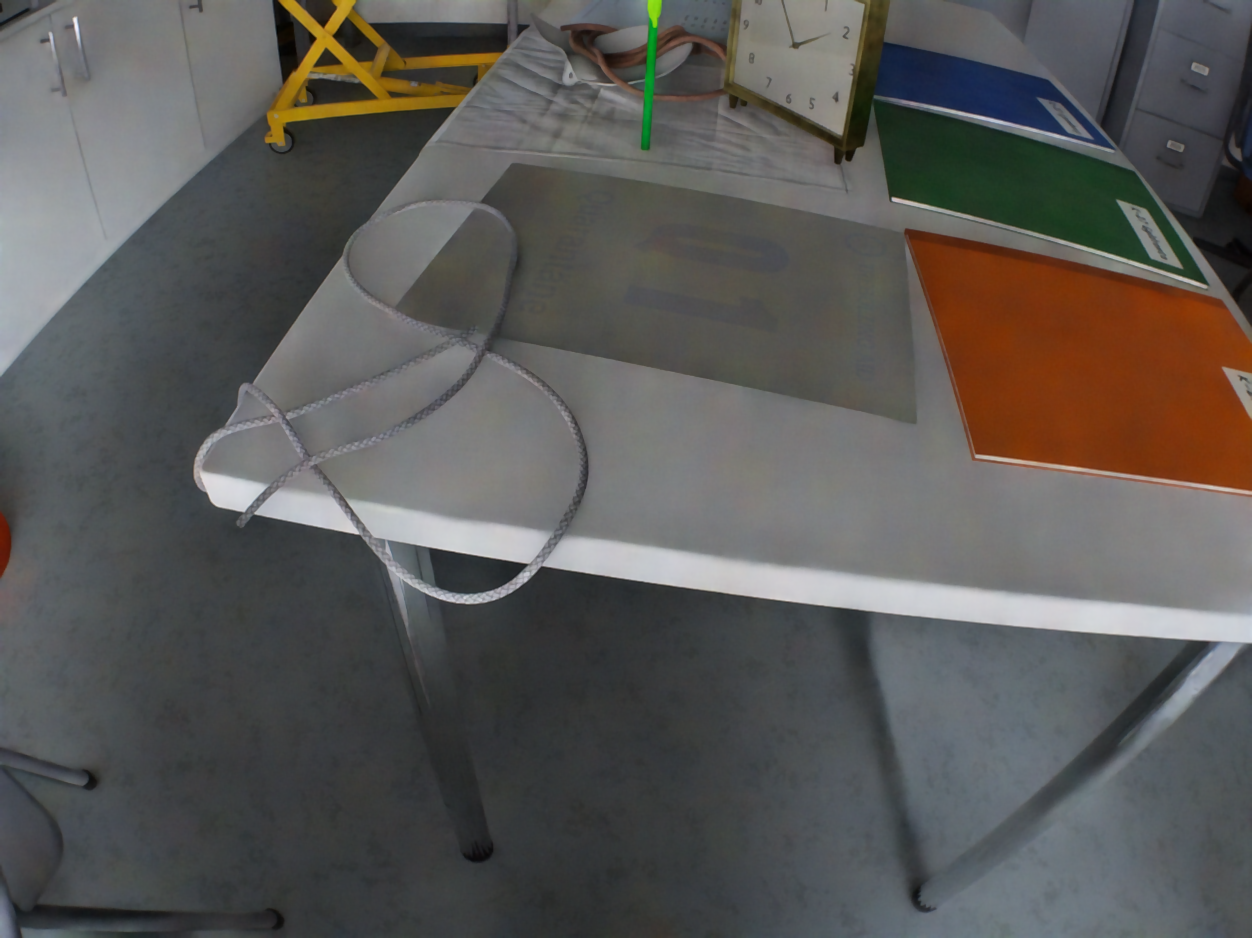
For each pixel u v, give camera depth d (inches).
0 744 38.05
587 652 45.73
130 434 56.98
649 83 23.75
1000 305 19.76
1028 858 35.81
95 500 52.14
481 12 120.90
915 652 45.68
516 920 34.63
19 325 62.01
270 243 76.29
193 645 44.57
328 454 15.16
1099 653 44.98
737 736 42.04
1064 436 16.23
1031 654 45.23
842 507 14.96
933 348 18.57
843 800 39.17
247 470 15.23
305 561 49.50
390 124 96.96
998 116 30.58
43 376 61.79
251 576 48.44
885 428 16.52
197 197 84.13
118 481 53.54
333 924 33.75
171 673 43.07
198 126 84.66
